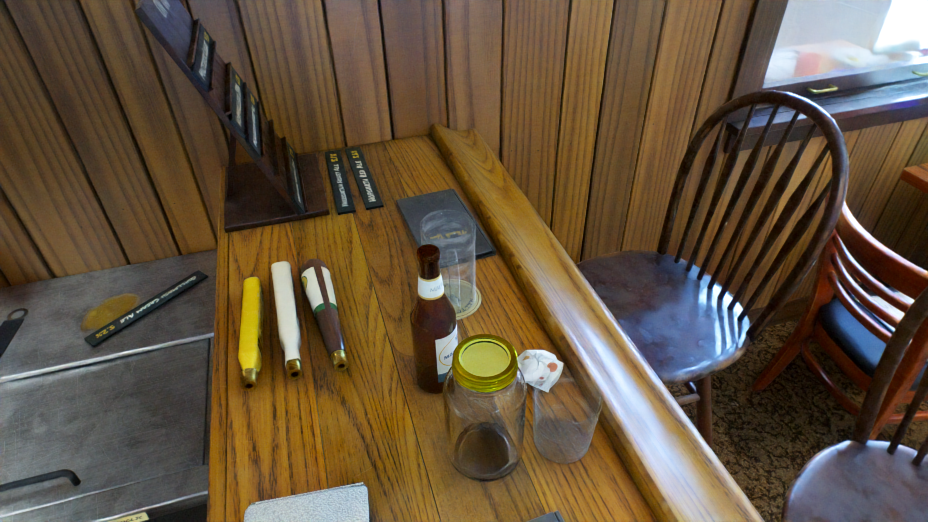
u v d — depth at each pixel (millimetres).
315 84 1302
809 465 1083
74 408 1101
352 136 1400
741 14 1517
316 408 806
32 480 943
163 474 991
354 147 1391
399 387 832
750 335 1332
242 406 811
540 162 1605
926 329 1425
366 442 762
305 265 982
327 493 690
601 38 1440
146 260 1433
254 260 1067
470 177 1233
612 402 773
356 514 668
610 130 1611
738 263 1376
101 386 1141
